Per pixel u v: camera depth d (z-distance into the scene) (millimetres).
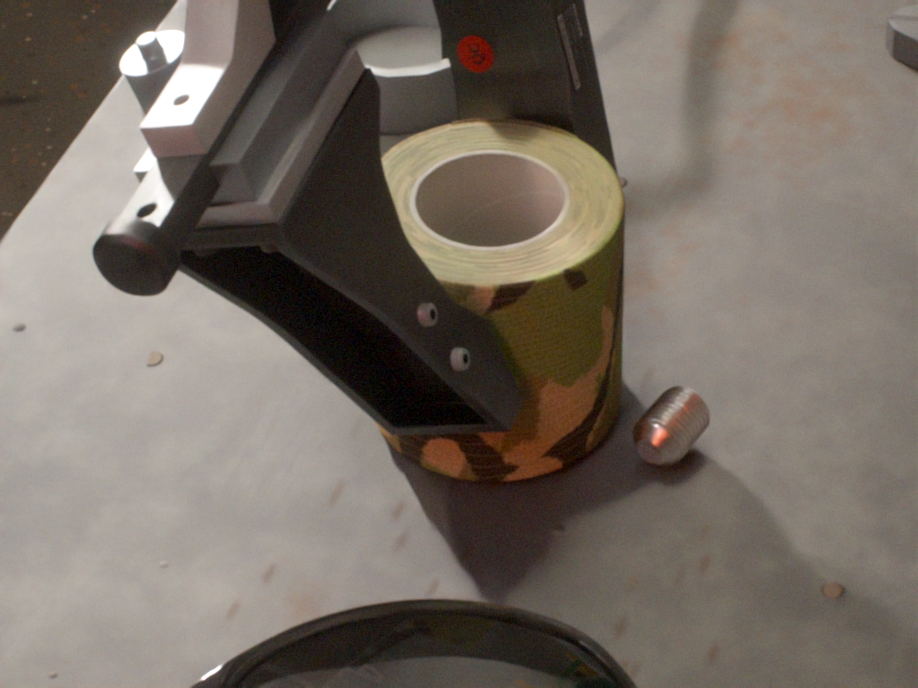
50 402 533
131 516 508
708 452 517
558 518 504
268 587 493
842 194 575
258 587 493
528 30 510
